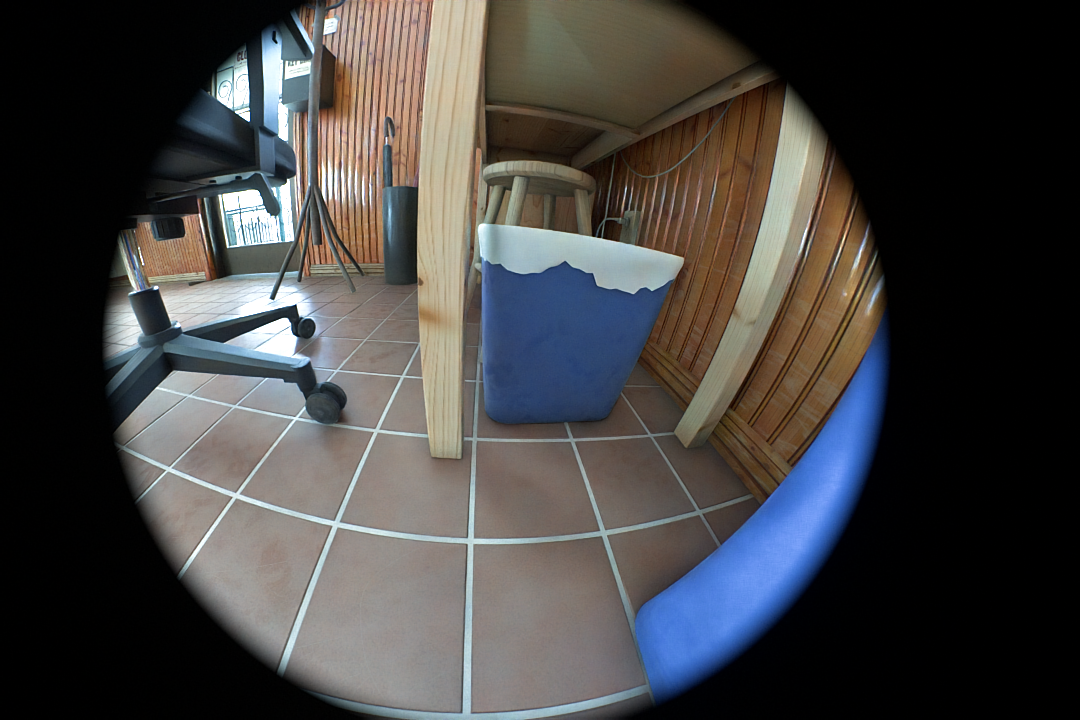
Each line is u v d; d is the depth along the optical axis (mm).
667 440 380
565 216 787
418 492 277
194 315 687
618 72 288
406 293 1058
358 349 581
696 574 110
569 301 298
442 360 257
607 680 110
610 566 204
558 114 478
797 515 60
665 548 215
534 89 395
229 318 378
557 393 376
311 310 803
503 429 395
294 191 1177
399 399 434
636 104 373
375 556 198
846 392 56
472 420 407
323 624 130
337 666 105
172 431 249
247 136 218
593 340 331
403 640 135
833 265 179
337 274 1342
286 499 227
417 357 575
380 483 279
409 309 870
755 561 71
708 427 337
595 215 963
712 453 346
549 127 729
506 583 191
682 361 490
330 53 731
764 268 231
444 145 166
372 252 1315
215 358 267
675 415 443
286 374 305
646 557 209
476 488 293
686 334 481
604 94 367
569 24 205
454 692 105
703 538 218
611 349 342
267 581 145
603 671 117
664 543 221
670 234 522
